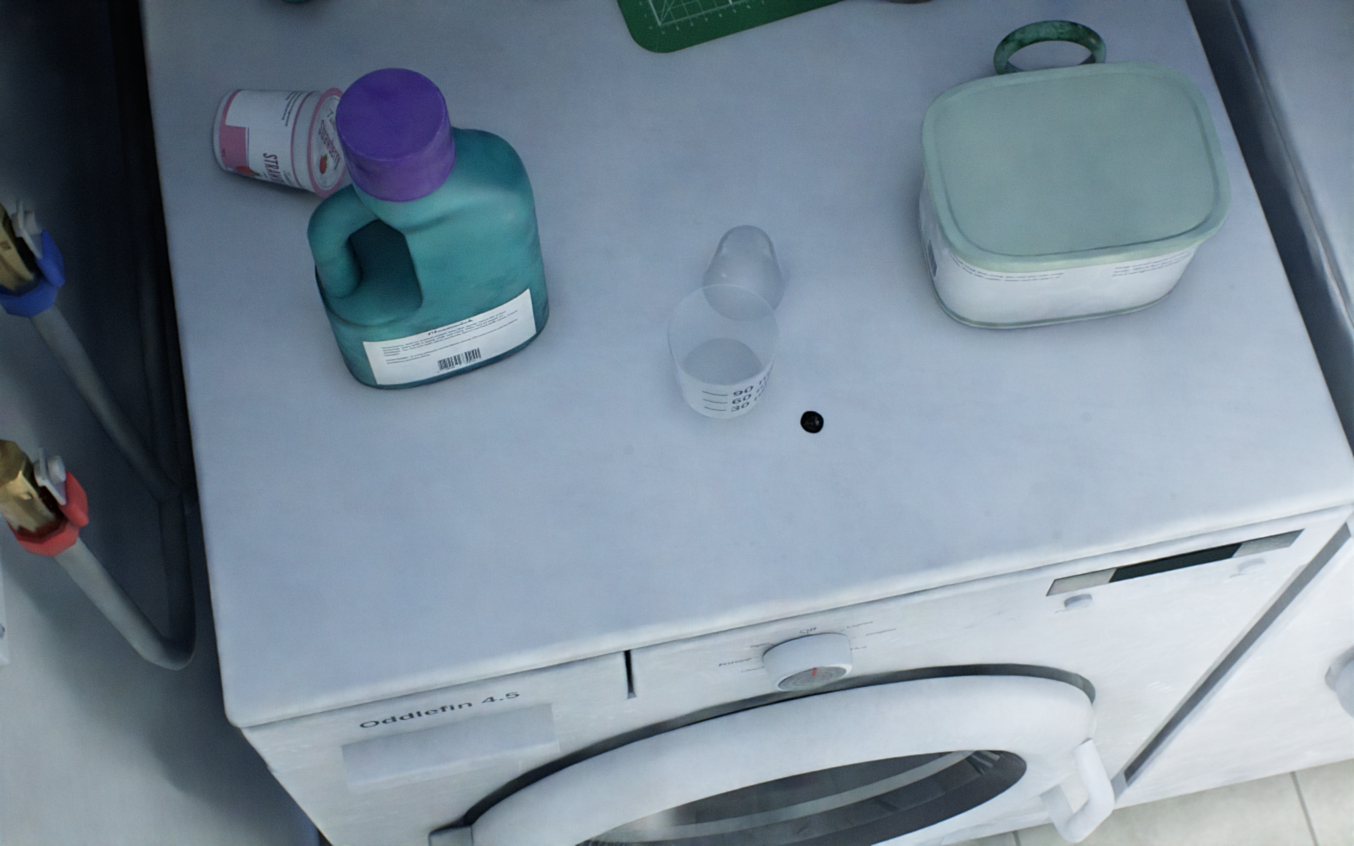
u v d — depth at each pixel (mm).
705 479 1196
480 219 1074
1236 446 1205
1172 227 1151
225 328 1234
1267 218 1359
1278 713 1782
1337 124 1292
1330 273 1276
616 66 1309
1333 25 1322
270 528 1183
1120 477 1197
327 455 1201
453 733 1223
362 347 1157
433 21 1322
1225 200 1156
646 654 1183
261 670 1149
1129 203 1157
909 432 1208
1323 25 1322
